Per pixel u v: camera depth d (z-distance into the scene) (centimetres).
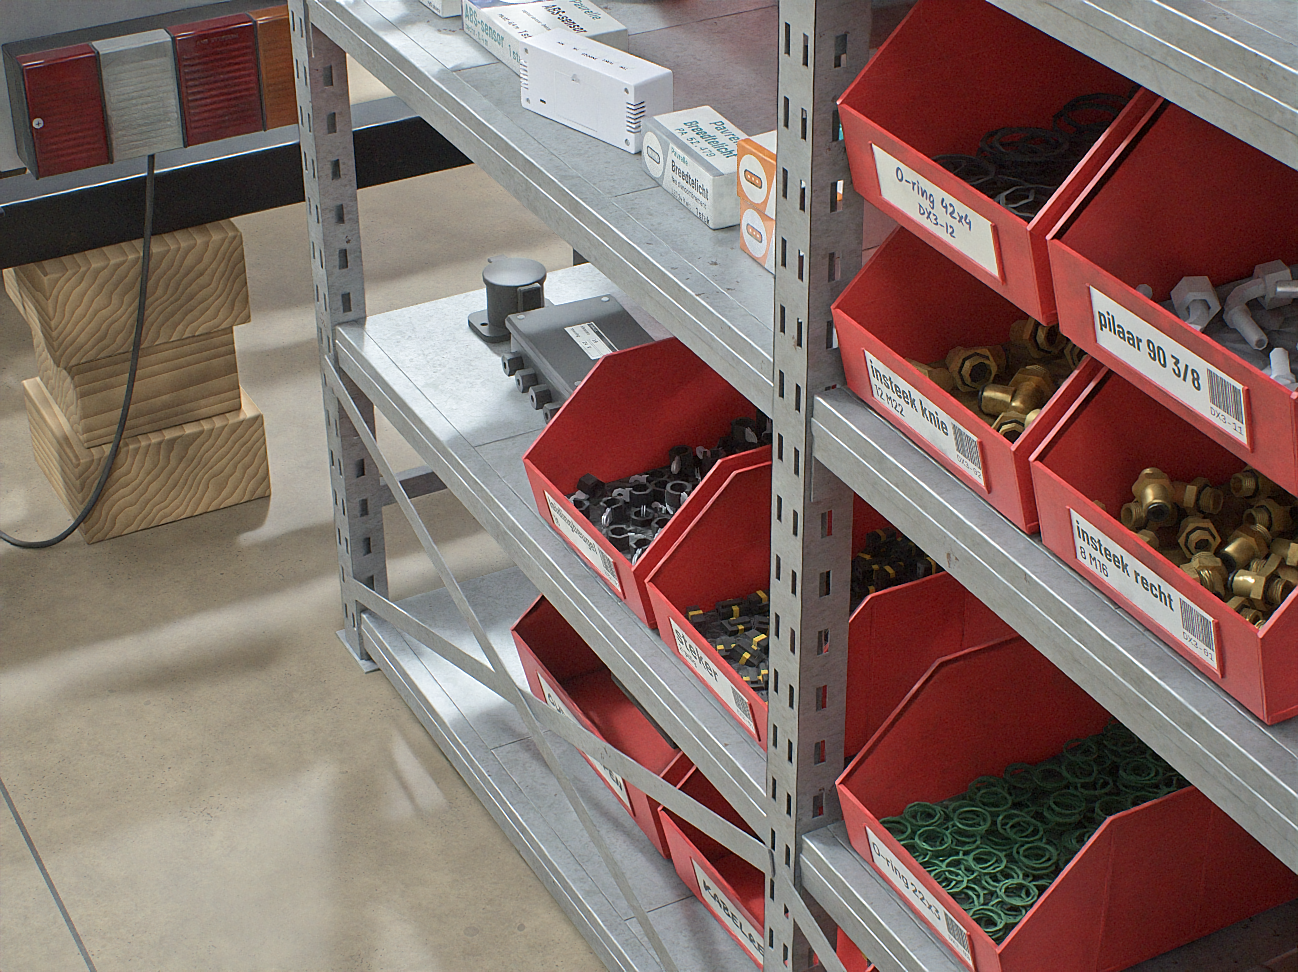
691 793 233.2
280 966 238.3
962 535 154.5
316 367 340.0
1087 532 143.7
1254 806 133.8
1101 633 143.3
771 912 195.1
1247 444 129.0
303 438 323.7
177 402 301.1
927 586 190.0
